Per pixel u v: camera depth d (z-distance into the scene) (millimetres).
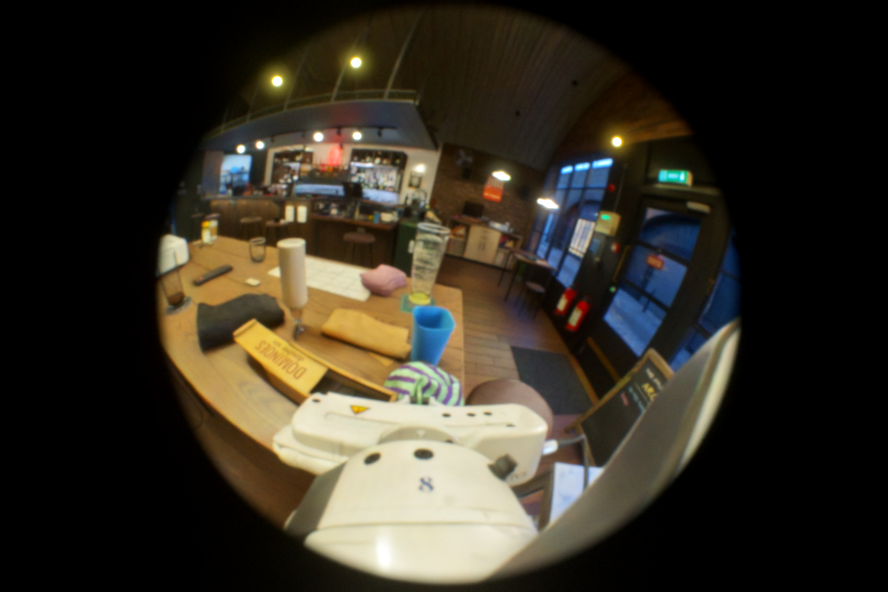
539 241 3929
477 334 2220
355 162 3706
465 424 136
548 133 3093
